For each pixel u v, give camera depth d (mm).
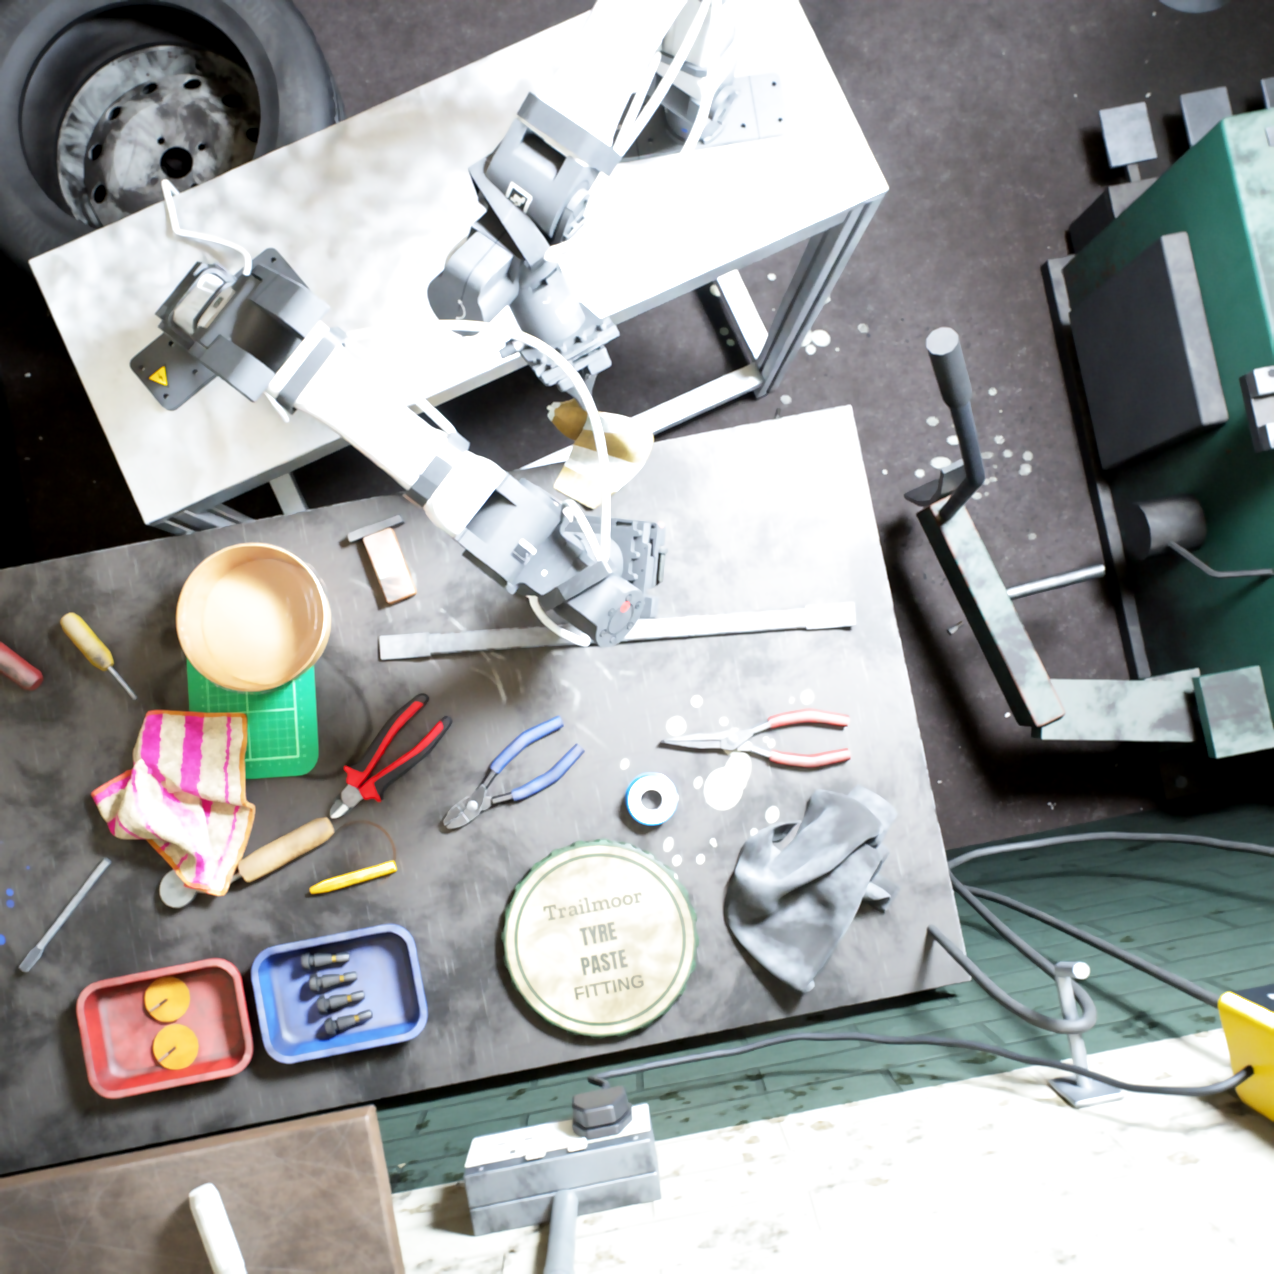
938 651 2211
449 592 1314
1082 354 2092
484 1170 951
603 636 1026
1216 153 1655
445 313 1024
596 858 1284
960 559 1868
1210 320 1750
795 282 1672
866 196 1333
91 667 1310
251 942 1295
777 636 1312
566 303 1073
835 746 1306
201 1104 1287
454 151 1336
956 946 1217
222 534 1317
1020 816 2197
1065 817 2197
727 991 1293
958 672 2209
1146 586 2114
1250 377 1535
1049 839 1724
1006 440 2230
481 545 976
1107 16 2270
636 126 998
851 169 1335
